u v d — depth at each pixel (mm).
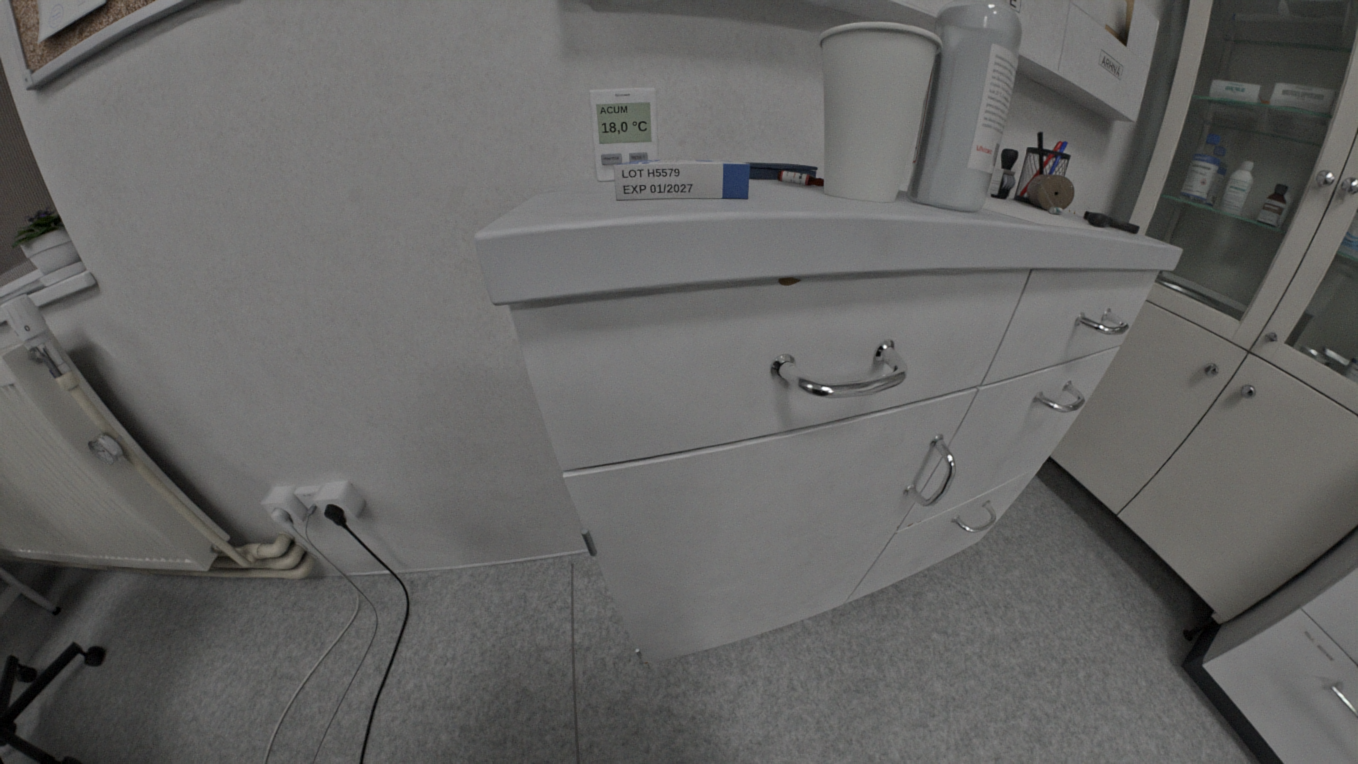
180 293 318
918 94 194
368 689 523
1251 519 384
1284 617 241
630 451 262
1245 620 342
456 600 737
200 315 345
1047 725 451
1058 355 376
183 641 447
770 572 456
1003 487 583
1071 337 364
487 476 660
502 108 365
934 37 168
